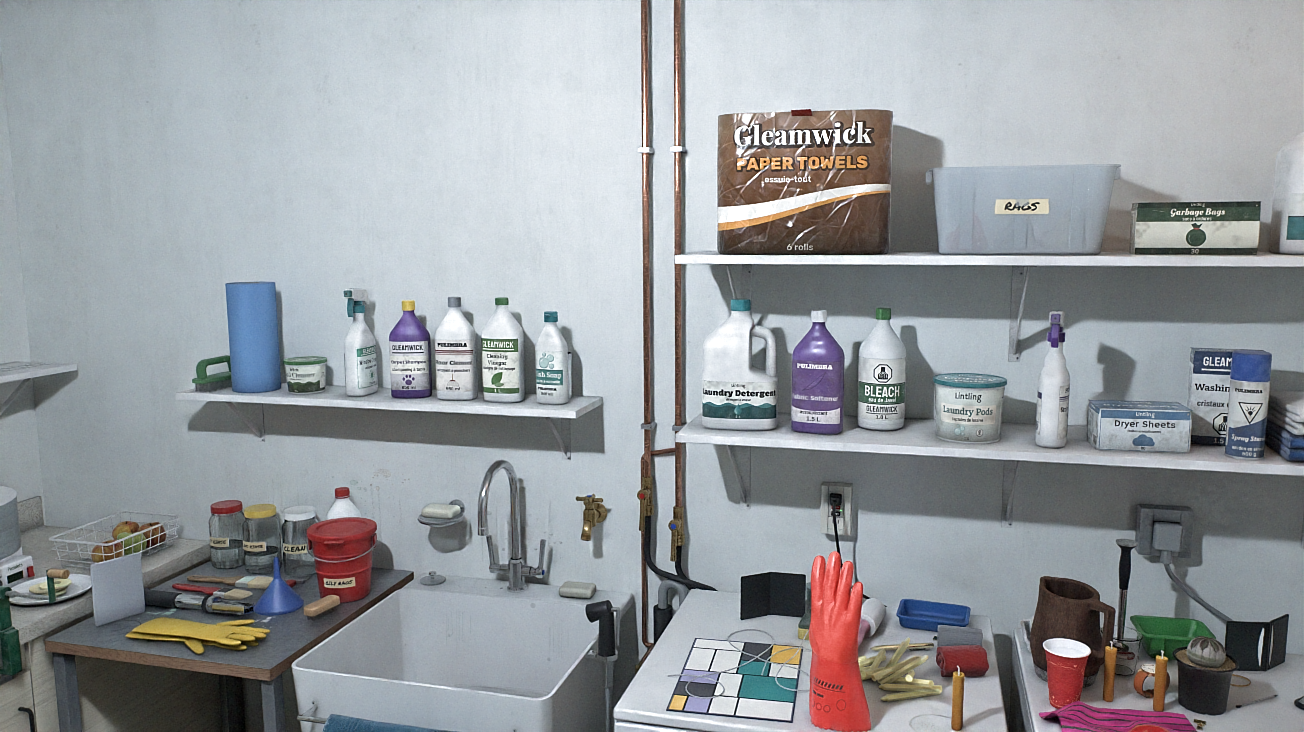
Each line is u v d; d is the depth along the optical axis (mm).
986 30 2126
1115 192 2102
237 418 2768
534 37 2393
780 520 2394
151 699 2630
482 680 2518
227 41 2616
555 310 2474
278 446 2745
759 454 2385
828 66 2222
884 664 1972
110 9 2698
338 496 2607
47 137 2810
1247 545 2127
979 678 1909
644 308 2373
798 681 1901
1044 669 1886
